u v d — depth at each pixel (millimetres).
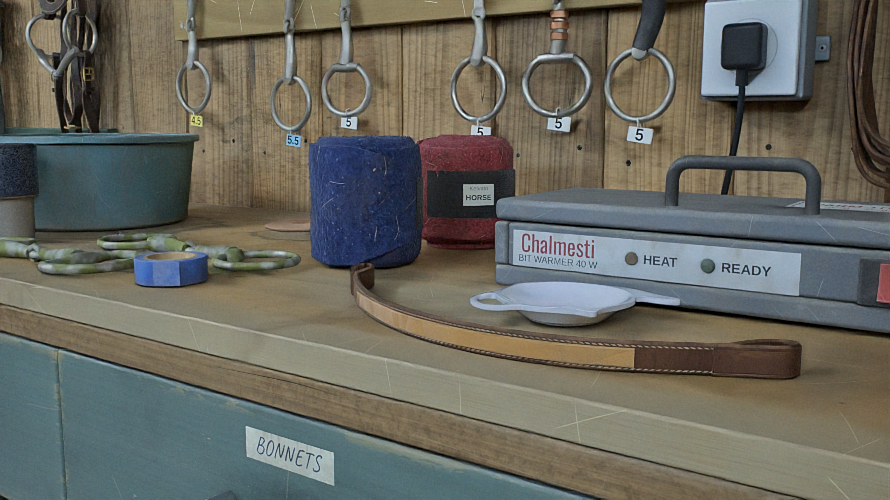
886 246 500
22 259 791
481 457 436
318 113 1160
